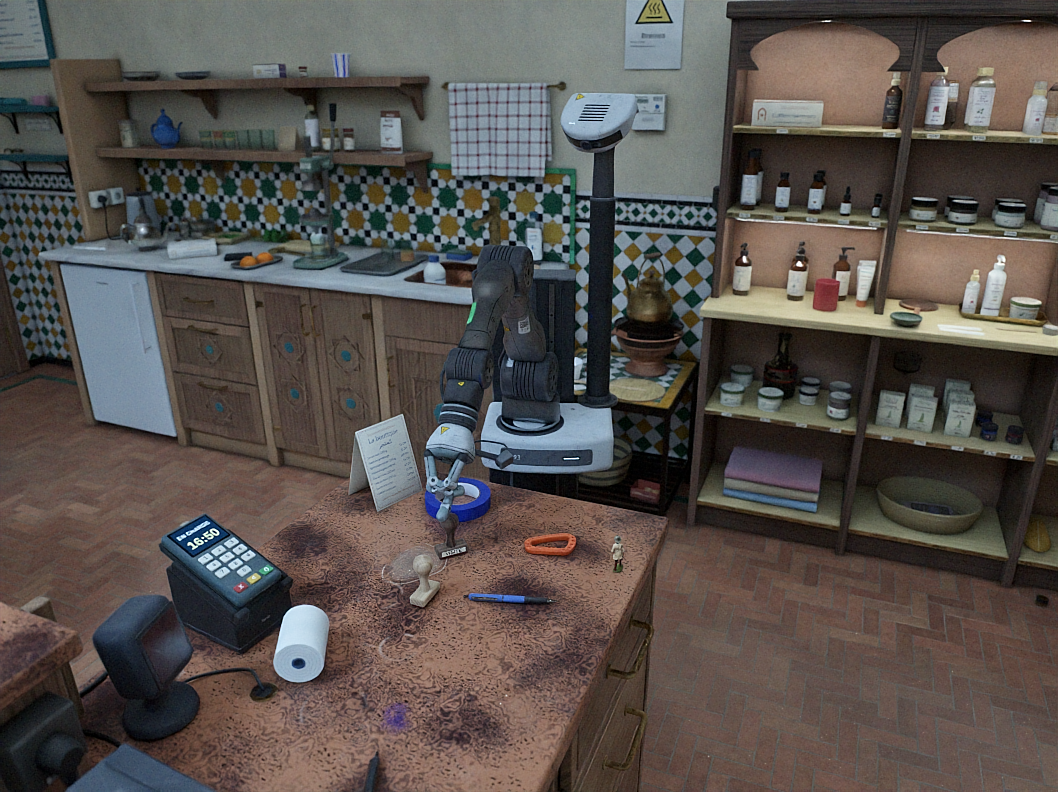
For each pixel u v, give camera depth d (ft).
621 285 10.461
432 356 9.763
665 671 7.541
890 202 8.267
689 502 9.841
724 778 6.369
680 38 9.079
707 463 10.259
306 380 10.710
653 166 9.745
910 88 7.676
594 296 5.417
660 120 9.397
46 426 12.906
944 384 9.269
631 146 9.762
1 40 13.160
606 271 5.341
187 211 12.877
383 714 3.091
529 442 5.195
